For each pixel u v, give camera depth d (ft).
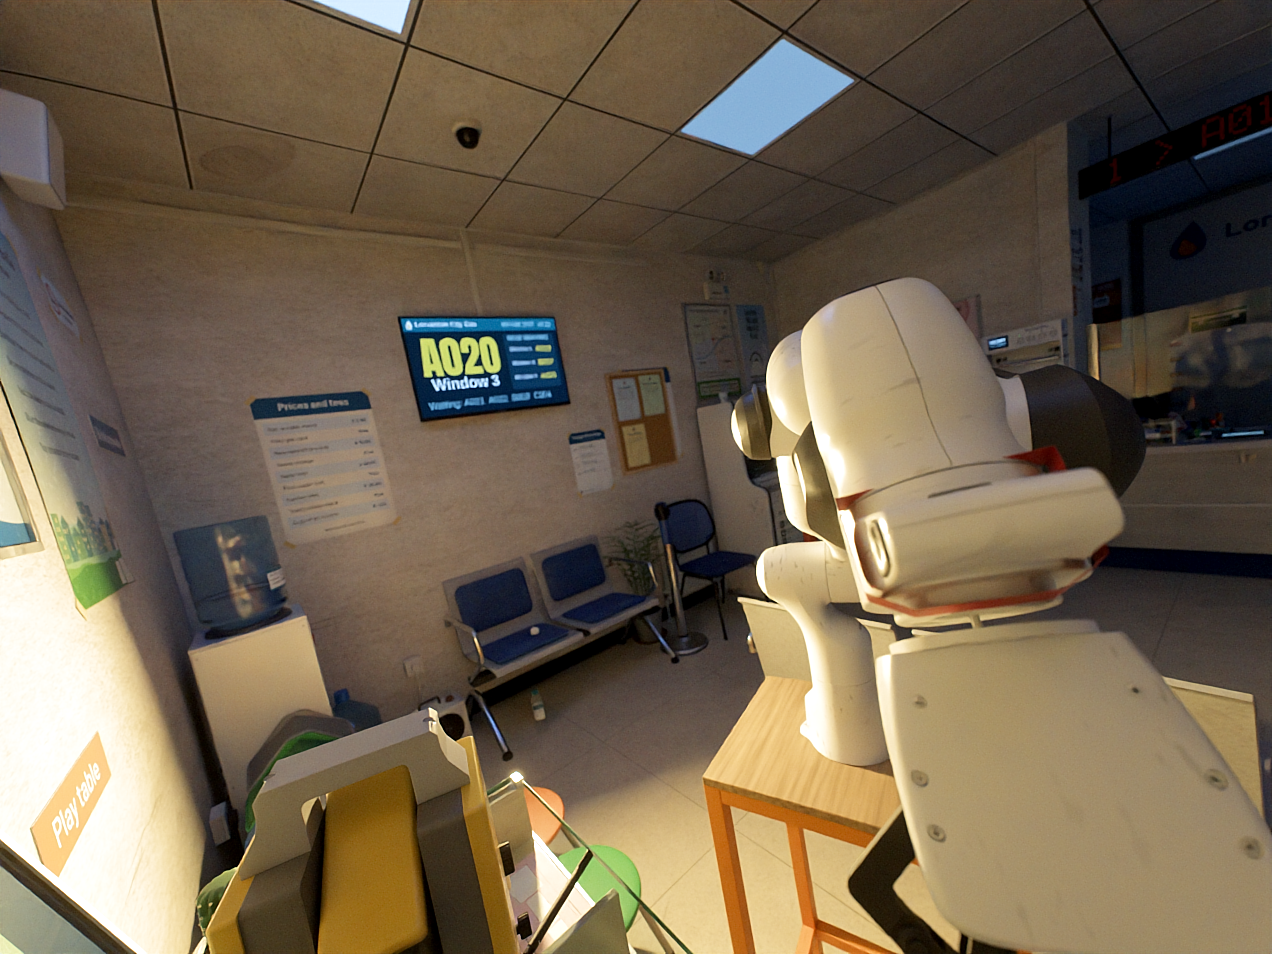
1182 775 0.554
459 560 9.304
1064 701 0.605
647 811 6.209
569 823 6.246
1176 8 7.306
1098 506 0.495
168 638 5.509
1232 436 9.478
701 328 13.370
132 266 6.731
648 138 7.654
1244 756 2.966
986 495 0.534
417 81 5.794
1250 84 10.083
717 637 10.862
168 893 3.594
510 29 5.337
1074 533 0.504
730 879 2.997
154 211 6.816
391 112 6.195
